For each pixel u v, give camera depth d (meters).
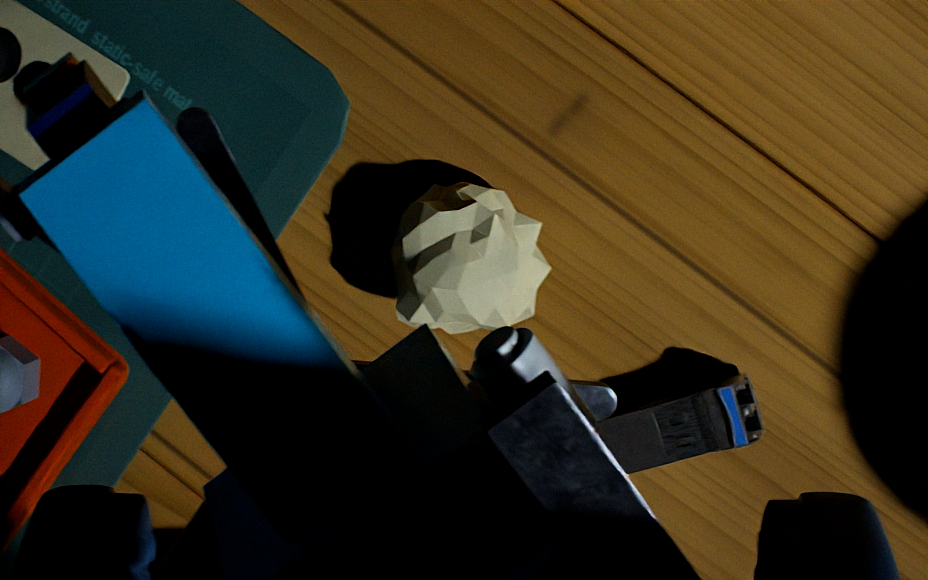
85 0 0.474
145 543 0.198
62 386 0.486
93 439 0.491
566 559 0.187
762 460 0.452
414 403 0.212
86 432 0.488
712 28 0.440
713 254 0.448
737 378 0.445
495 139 0.456
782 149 0.441
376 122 0.463
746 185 0.444
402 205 0.464
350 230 0.468
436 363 0.217
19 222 0.202
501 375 0.206
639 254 0.452
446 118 0.458
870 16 0.431
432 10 0.455
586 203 0.453
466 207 0.443
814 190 0.441
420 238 0.444
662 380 0.455
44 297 0.481
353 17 0.460
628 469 0.450
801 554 0.190
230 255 0.197
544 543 0.189
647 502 0.461
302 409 0.201
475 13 0.453
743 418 0.441
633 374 0.457
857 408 0.445
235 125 0.469
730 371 0.451
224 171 0.233
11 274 0.479
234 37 0.466
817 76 0.436
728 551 0.458
